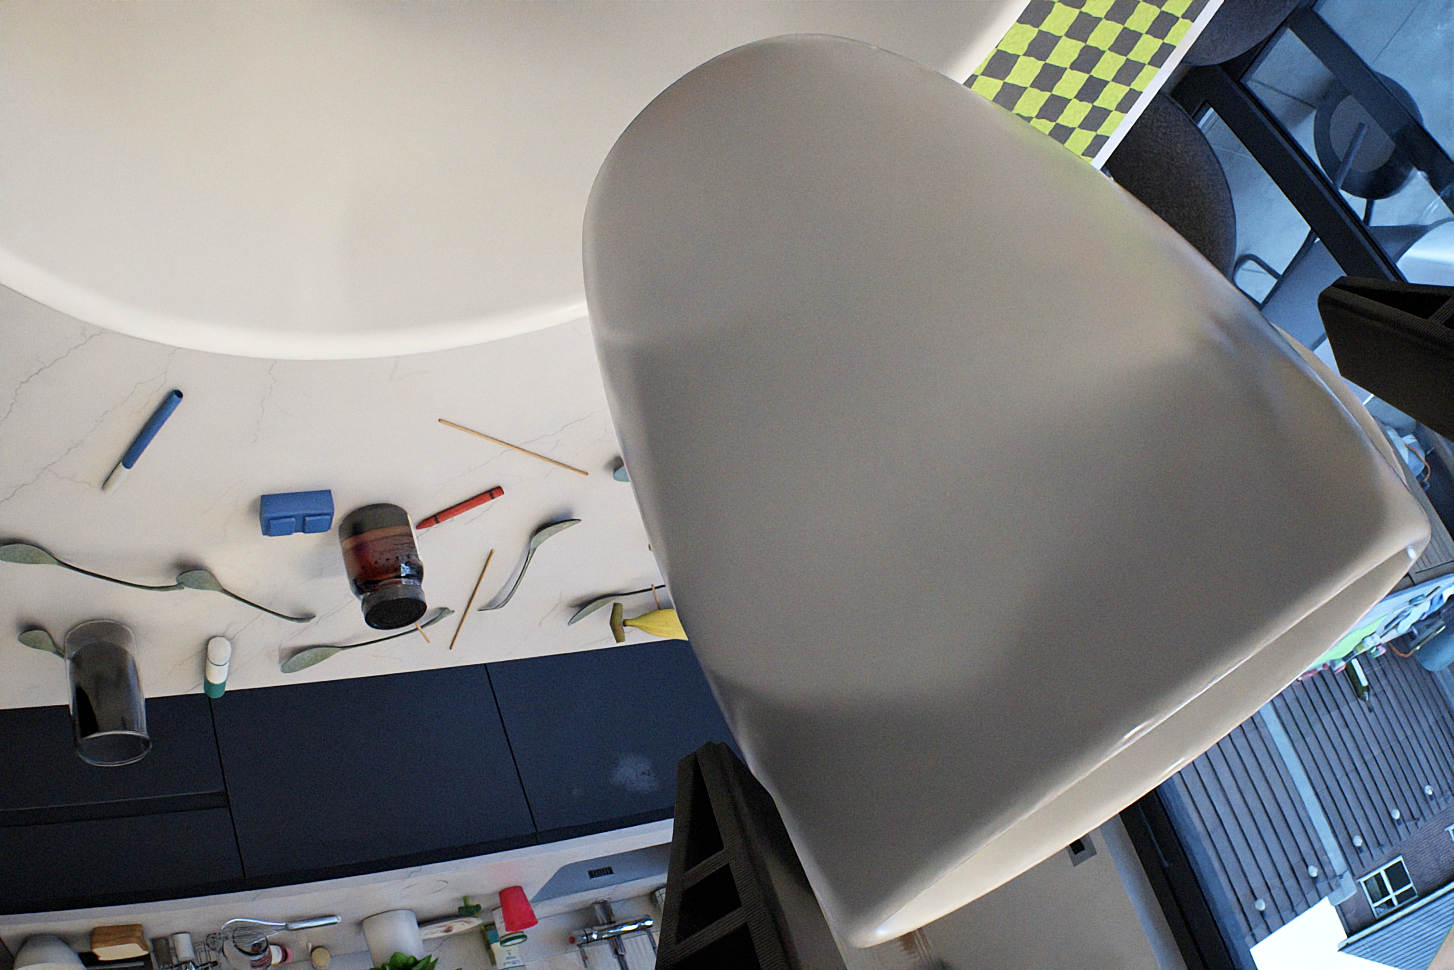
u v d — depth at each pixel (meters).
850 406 0.109
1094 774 0.160
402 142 0.348
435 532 1.097
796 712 0.111
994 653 0.095
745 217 0.124
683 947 0.093
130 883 1.834
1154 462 0.095
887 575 0.103
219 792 2.034
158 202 0.288
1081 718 0.090
